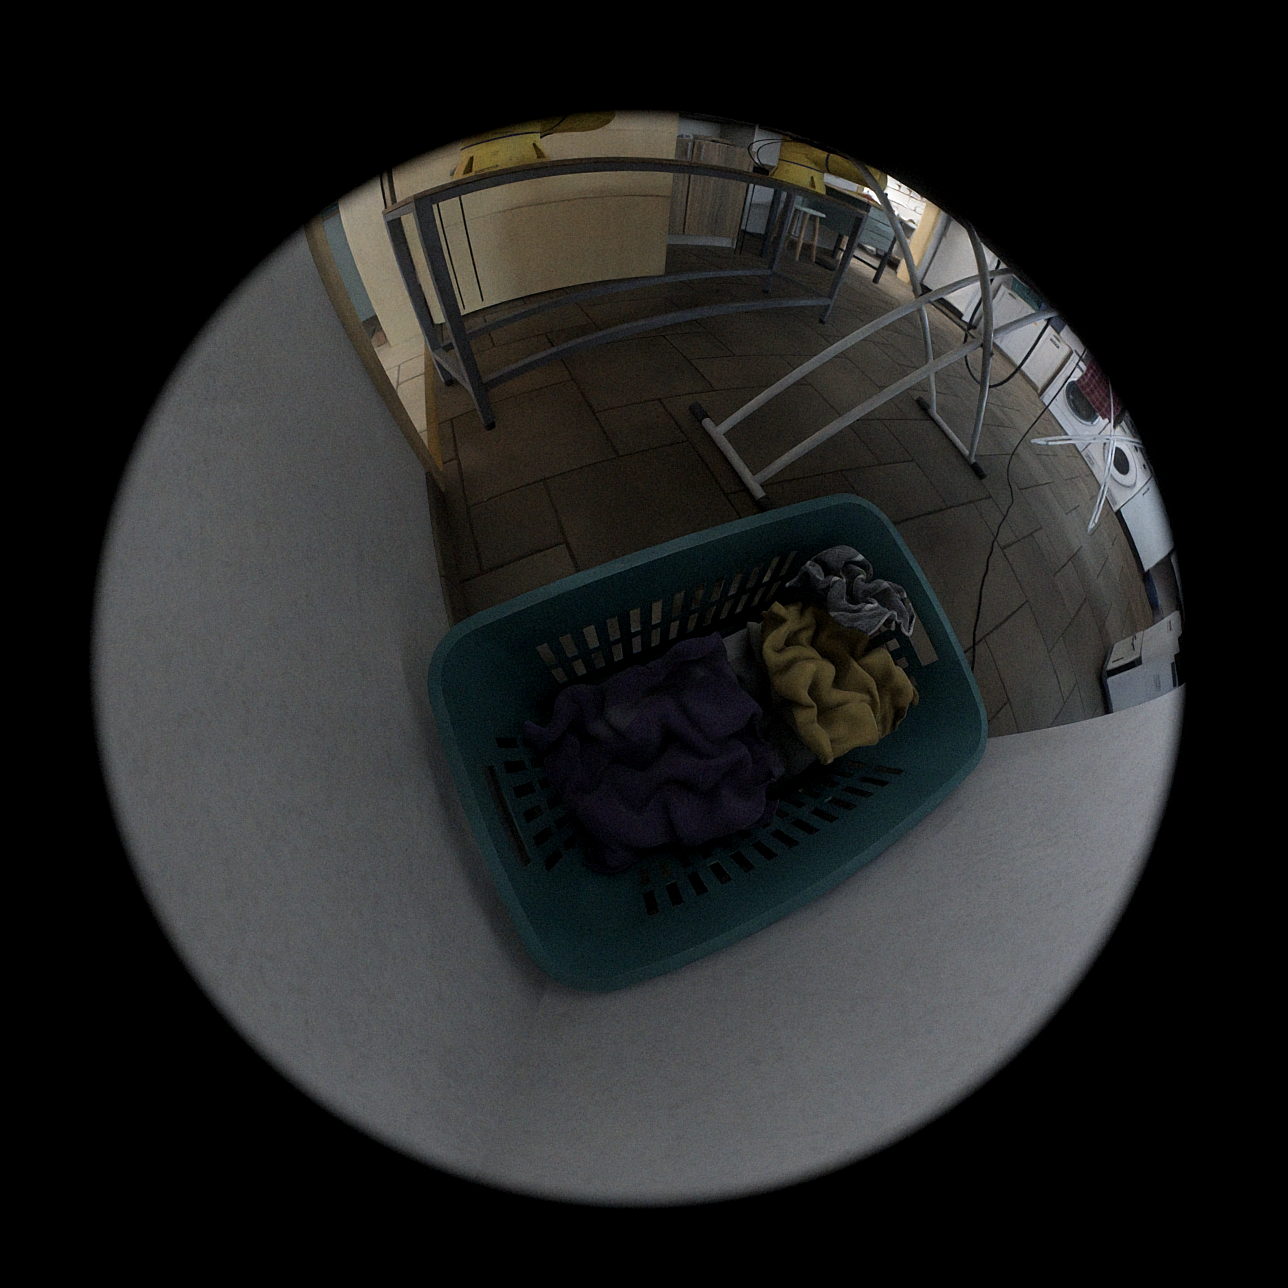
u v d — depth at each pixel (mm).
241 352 93
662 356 842
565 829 464
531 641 404
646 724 431
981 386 450
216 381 78
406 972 149
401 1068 86
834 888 306
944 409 909
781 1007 177
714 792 434
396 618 354
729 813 384
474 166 167
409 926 180
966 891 180
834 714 390
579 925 335
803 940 248
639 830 405
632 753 461
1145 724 103
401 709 305
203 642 99
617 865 446
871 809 355
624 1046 184
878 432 807
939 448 824
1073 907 75
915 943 167
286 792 135
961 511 751
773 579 524
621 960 280
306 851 131
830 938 231
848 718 380
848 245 609
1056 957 56
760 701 567
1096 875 73
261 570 155
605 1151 74
